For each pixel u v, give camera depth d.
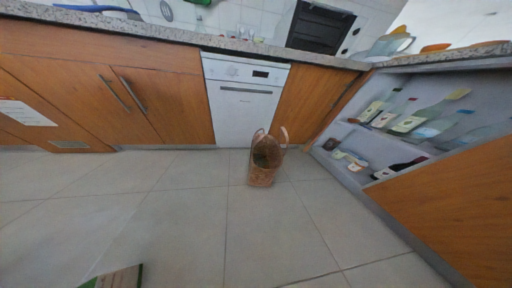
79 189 0.557
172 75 0.497
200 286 0.331
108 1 0.603
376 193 0.540
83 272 0.334
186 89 0.549
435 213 0.383
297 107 0.714
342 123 0.740
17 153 0.733
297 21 0.522
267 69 0.514
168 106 0.603
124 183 0.610
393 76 0.581
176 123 0.692
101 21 0.340
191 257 0.383
